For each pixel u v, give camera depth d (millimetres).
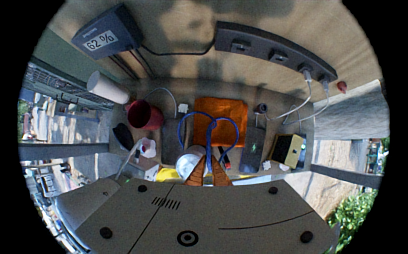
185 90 381
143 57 257
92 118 1014
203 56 255
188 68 320
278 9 83
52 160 1103
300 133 355
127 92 302
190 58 268
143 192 56
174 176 864
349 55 62
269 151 360
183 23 151
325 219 900
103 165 1095
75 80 227
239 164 359
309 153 354
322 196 984
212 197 57
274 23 114
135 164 175
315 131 559
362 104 148
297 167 342
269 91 377
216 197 57
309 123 364
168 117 375
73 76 210
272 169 354
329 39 75
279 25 114
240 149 363
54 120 1191
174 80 385
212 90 380
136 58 236
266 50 162
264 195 53
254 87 379
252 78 327
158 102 380
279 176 1056
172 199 54
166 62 289
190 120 373
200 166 152
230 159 361
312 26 77
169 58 269
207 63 285
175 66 311
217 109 370
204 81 383
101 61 235
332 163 1031
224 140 354
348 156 1013
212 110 370
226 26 137
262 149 352
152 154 336
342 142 1051
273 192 53
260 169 355
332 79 146
